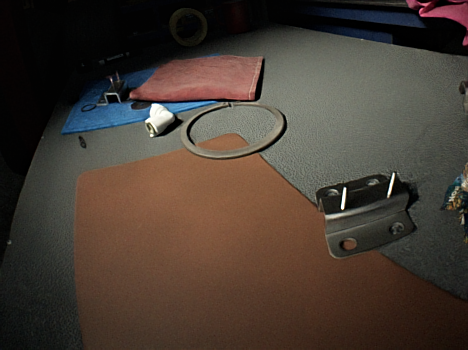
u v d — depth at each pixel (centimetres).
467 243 7.0
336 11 71.5
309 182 19.6
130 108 38.6
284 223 15.2
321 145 24.7
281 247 12.8
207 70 48.7
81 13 109.6
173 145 28.5
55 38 102.4
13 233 9.8
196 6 342.6
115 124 33.4
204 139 29.4
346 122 27.7
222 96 38.1
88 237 12.8
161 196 19.4
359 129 25.7
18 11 49.7
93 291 7.3
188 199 19.0
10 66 44.8
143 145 28.6
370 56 45.4
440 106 24.3
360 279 8.3
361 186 16.9
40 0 181.0
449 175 14.2
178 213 17.2
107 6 116.4
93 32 102.9
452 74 30.0
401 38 64.2
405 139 21.4
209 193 19.7
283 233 14.1
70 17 106.2
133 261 11.3
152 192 19.9
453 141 17.9
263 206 17.5
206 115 35.4
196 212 17.3
